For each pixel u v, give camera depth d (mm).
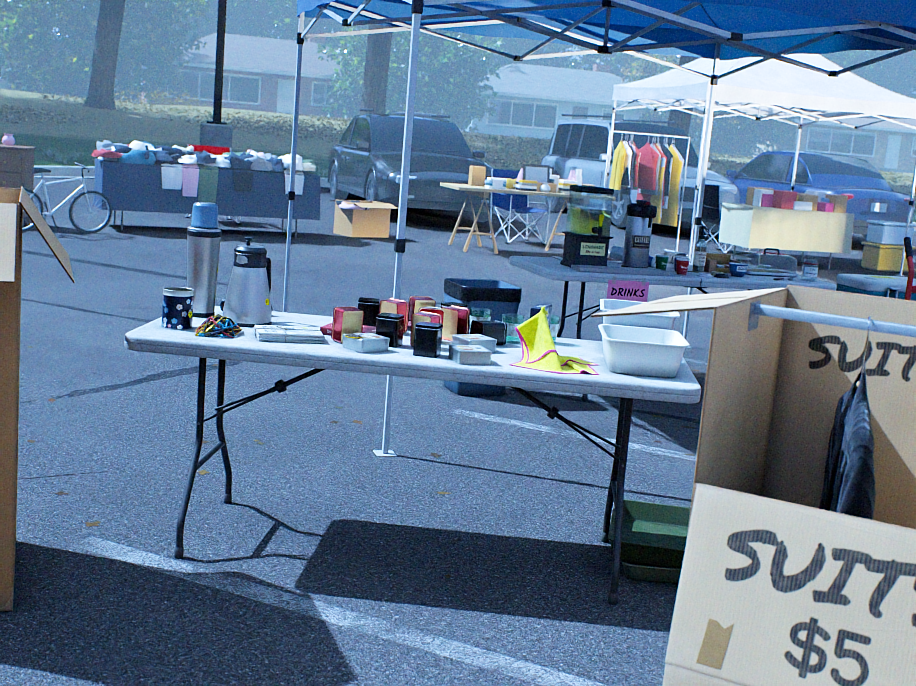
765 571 2324
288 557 4167
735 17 8307
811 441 2805
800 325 2789
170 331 4031
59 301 9045
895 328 2432
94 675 3196
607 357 3960
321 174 22681
